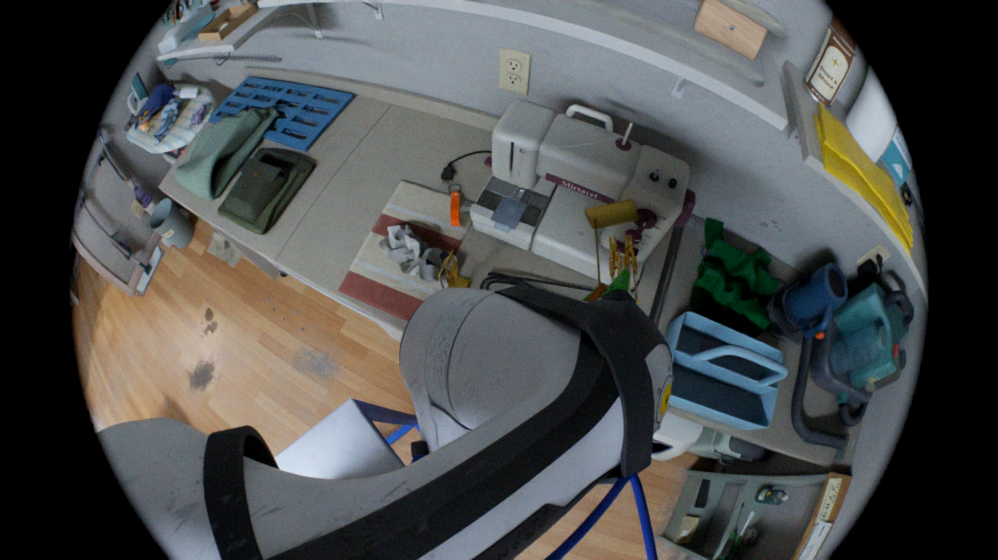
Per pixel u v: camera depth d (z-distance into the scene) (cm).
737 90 35.5
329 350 163.6
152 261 178.0
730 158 67.6
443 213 83.4
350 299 75.9
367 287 76.7
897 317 49.9
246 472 9.8
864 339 58.9
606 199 60.1
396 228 79.5
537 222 73.9
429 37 73.6
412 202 84.5
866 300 55.7
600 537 133.9
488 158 68.1
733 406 69.3
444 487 10.9
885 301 50.9
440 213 83.3
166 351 158.6
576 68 67.3
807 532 52.5
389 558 8.8
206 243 184.6
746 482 97.3
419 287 76.9
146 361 154.9
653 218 55.2
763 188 68.7
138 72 95.8
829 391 67.6
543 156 57.9
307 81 100.7
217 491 8.2
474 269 78.7
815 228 67.7
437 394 22.8
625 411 16.1
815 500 68.8
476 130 93.2
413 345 24.0
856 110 32.3
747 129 59.2
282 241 81.0
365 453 67.8
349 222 82.8
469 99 87.8
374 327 168.1
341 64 91.3
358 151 90.9
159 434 9.5
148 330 162.4
